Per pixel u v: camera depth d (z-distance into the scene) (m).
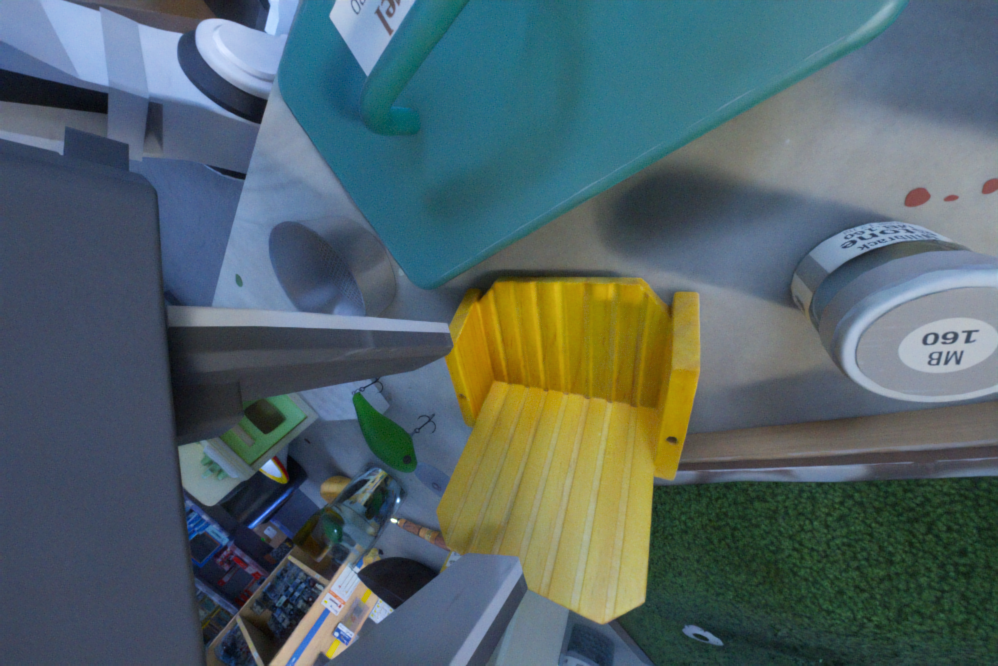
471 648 0.055
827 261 0.082
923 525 0.088
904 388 0.067
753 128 0.085
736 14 0.059
